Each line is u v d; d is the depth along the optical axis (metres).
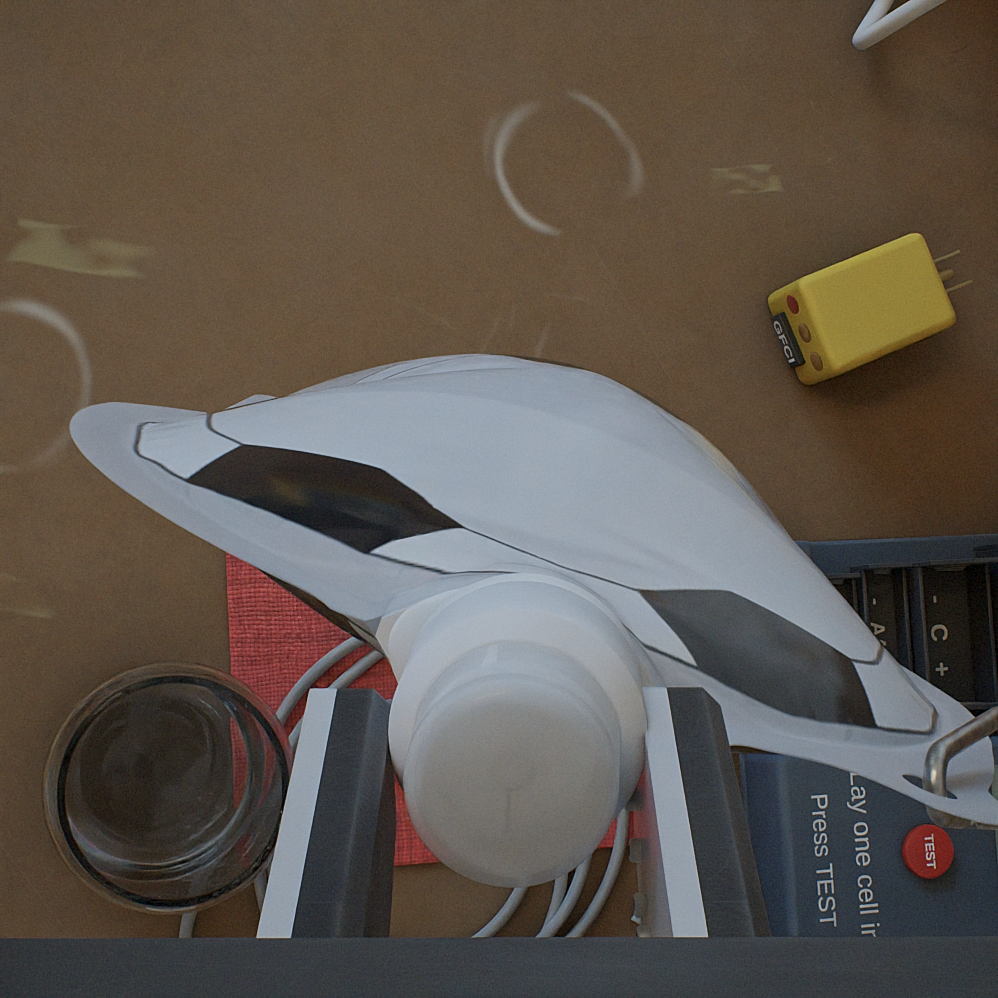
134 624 0.686
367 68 0.726
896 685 0.282
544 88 0.744
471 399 0.305
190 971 0.144
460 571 0.238
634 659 0.212
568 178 0.743
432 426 0.289
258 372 0.705
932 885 0.710
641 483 0.291
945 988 0.142
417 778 0.181
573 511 0.270
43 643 0.677
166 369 0.697
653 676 0.234
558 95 0.745
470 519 0.256
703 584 0.264
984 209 0.787
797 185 0.767
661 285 0.748
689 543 0.277
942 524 0.769
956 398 0.776
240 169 0.711
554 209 0.740
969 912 0.713
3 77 0.692
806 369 0.747
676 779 0.190
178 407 0.697
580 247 0.741
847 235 0.770
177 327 0.699
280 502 0.254
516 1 0.744
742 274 0.757
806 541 0.737
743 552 0.286
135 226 0.699
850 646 0.280
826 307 0.726
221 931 0.683
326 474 0.263
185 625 0.690
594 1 0.752
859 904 0.702
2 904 0.665
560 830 0.181
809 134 0.770
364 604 0.234
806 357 0.743
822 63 0.775
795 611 0.276
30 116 0.693
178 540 0.692
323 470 0.265
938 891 0.711
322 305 0.714
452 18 0.737
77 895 0.672
